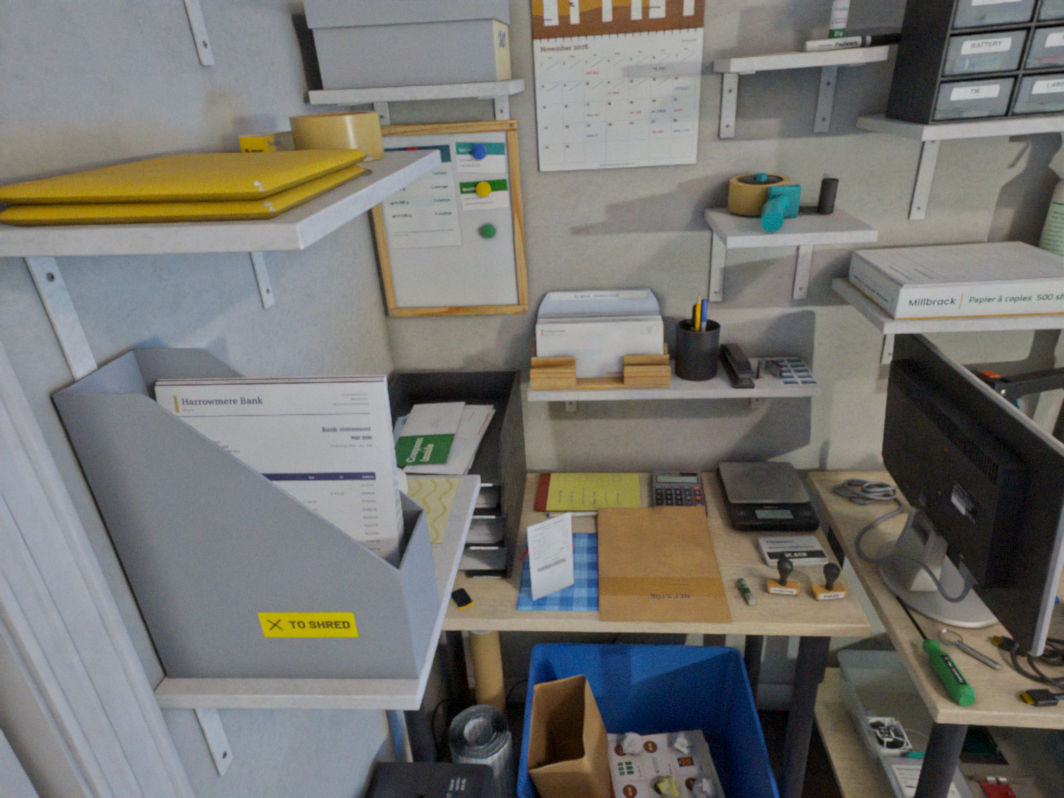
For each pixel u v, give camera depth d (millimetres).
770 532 1278
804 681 1180
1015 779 1385
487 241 1298
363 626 631
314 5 962
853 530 1272
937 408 1006
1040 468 821
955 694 923
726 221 1137
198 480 569
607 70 1157
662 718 1694
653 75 1156
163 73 700
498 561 1229
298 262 993
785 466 1419
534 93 1185
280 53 956
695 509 1324
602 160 1221
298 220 456
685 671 1633
